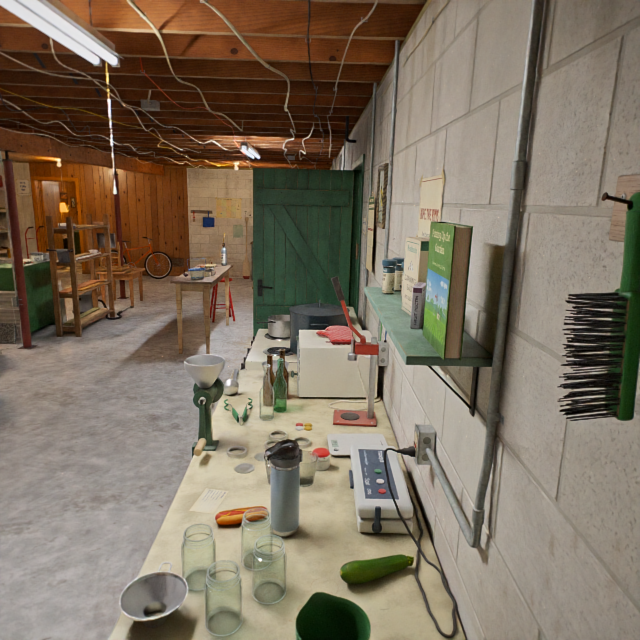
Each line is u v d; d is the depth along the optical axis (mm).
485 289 1065
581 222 695
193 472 1774
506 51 988
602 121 654
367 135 3453
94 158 7921
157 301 9166
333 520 1527
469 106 1209
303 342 2464
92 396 4794
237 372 2782
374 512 1447
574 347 548
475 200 1146
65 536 2840
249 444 1983
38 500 3165
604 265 639
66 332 6976
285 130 5311
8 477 3414
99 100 4099
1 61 2914
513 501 903
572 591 704
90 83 3318
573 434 705
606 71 650
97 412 4446
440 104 1484
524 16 909
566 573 720
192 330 7236
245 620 1163
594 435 655
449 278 931
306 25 2143
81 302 7778
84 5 2123
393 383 2190
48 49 2530
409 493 1666
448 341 956
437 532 1414
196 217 11822
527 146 877
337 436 2026
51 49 2530
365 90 3337
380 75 2941
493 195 1034
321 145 6507
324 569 1326
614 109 634
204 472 1775
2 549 2733
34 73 3304
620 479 600
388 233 2379
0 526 2918
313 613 930
